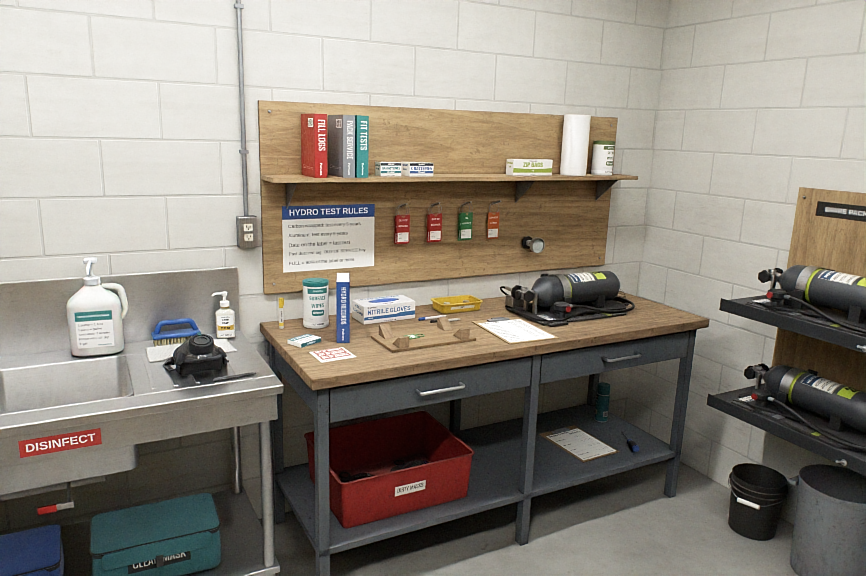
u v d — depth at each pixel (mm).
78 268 2353
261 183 2571
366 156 2560
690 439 3461
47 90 2195
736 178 3093
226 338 2533
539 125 3123
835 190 2671
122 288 2339
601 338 2672
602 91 3279
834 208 2679
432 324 2748
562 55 3122
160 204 2435
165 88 2360
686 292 3406
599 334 2681
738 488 2863
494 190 3083
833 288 2420
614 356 2787
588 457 3033
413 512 2561
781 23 2837
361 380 2193
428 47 2796
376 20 2666
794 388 2586
